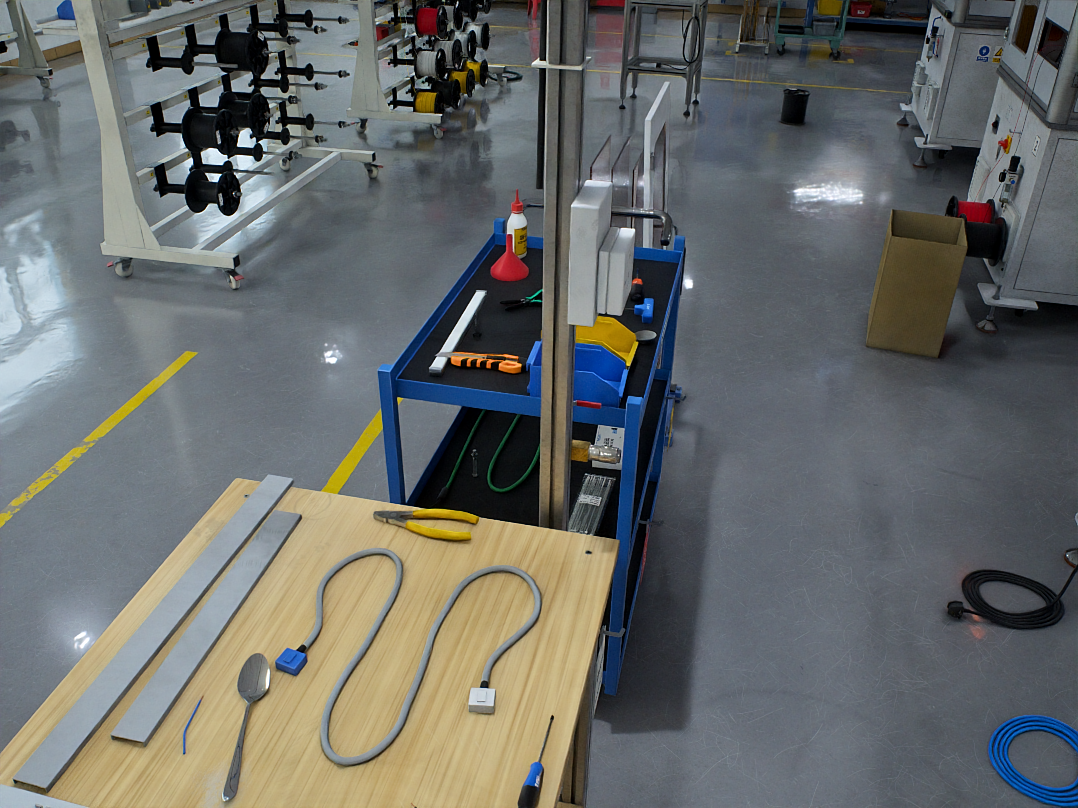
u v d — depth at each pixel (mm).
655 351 1819
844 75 7761
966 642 2237
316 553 1298
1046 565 2481
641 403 1545
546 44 1026
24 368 3327
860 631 2267
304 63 7873
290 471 2808
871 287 4030
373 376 3308
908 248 3309
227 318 3689
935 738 1993
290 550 1303
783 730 2010
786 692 2101
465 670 1120
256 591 1231
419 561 1287
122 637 1155
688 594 2373
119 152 3696
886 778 1906
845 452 2934
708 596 2368
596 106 6694
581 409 1600
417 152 5658
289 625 1179
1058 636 2255
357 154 5140
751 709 2059
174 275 4044
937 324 3414
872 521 2637
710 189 5129
